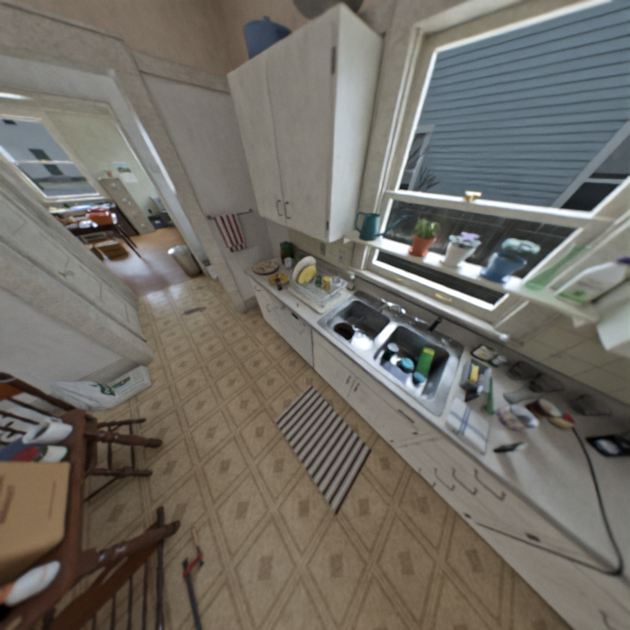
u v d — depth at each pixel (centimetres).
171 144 118.1
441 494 103.0
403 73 65.1
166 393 158.7
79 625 77.8
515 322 79.0
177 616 81.9
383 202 99.3
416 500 111.4
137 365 175.3
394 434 108.1
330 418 145.1
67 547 55.6
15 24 72.0
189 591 85.9
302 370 178.5
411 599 86.2
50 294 113.4
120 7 85.9
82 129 368.5
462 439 65.8
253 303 247.8
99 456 124.7
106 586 85.6
